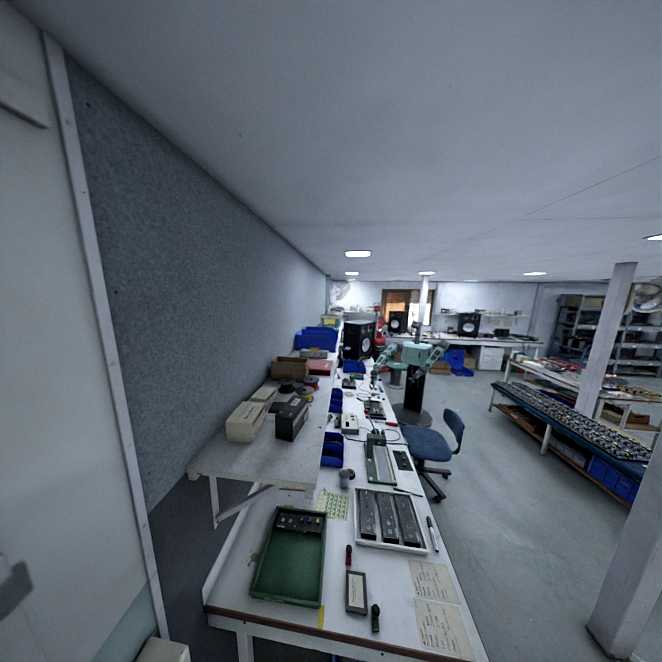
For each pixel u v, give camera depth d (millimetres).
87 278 350
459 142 486
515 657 1058
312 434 733
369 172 612
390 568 796
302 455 638
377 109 402
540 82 346
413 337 5086
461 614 684
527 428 2677
